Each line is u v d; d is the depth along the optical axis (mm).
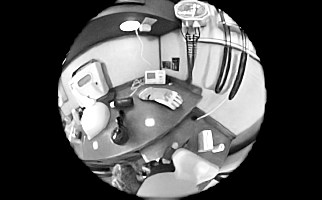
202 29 132
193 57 227
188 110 272
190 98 349
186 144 250
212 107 316
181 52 357
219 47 138
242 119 105
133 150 132
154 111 278
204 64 268
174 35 307
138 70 514
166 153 141
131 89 478
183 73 437
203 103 377
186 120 403
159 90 326
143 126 211
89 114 124
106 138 132
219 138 213
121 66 394
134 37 311
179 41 313
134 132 186
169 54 458
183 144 259
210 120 332
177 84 519
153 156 208
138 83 562
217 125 278
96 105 181
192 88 401
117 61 349
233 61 109
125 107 299
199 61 286
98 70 222
